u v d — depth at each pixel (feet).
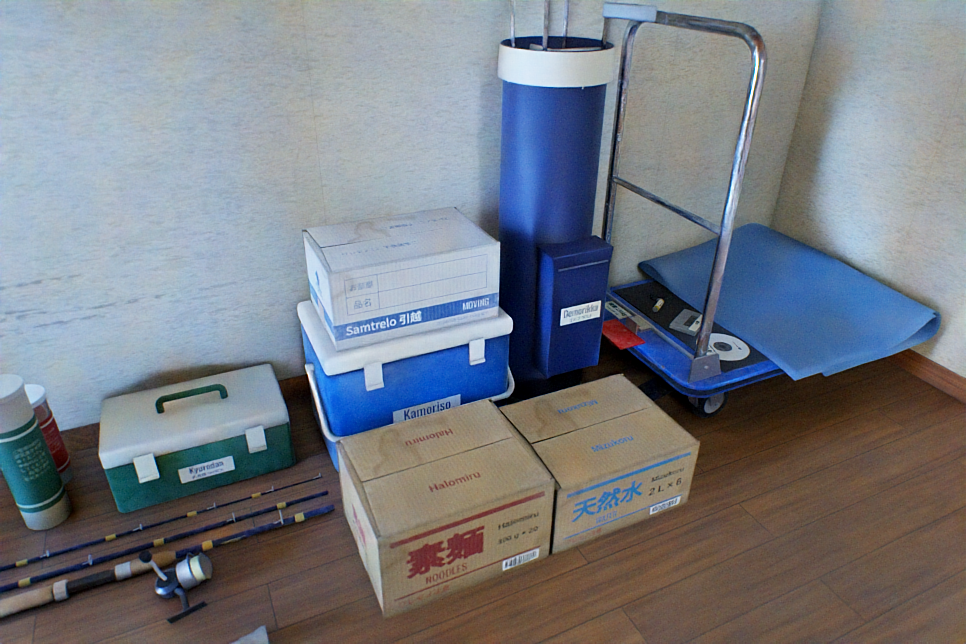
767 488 4.636
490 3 4.685
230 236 4.644
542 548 4.031
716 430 5.179
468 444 4.025
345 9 4.300
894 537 4.269
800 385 5.724
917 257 5.663
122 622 3.663
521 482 3.748
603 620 3.717
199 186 4.407
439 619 3.707
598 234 6.066
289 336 5.192
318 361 4.450
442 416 4.256
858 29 5.731
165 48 3.973
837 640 3.631
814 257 6.180
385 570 3.519
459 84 4.857
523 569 4.010
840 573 4.018
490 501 3.623
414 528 3.469
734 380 4.880
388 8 4.410
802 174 6.535
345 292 4.092
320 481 4.632
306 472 4.708
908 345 5.374
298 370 5.364
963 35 5.006
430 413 4.743
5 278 4.162
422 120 4.860
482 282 4.504
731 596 3.866
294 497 4.497
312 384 4.594
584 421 4.396
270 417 4.484
